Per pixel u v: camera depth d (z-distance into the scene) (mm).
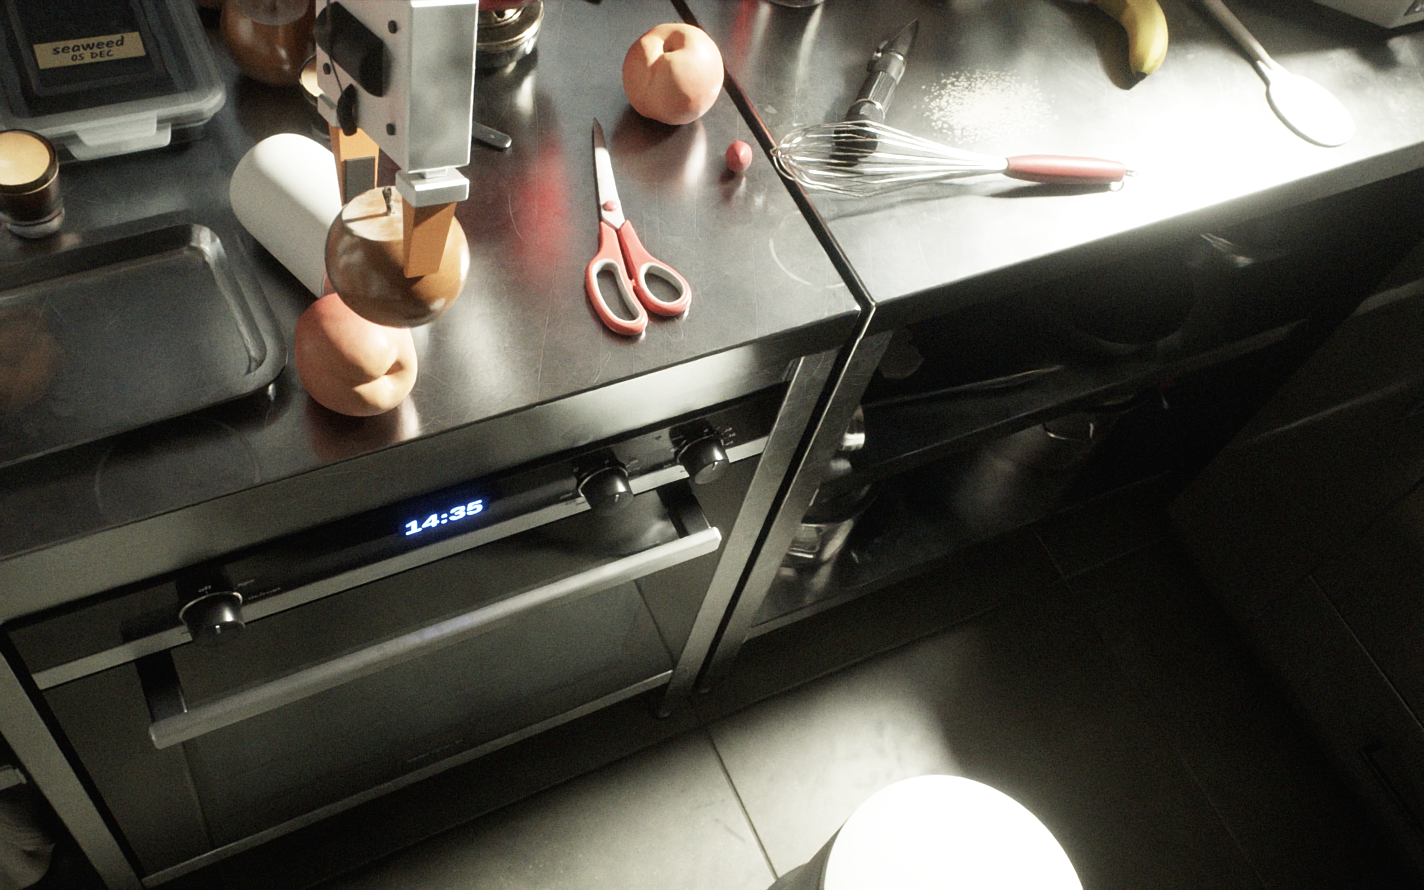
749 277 1060
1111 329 1548
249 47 1020
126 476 879
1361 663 1733
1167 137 1230
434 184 697
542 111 1111
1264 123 1263
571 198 1069
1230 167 1223
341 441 919
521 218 1049
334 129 760
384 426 931
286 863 1609
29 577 863
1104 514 2083
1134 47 1251
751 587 1528
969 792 1340
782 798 1756
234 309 956
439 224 722
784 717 1814
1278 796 1886
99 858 1300
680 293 1031
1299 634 1813
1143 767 1872
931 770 1813
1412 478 1584
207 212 971
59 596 911
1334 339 1624
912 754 1820
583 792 1713
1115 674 1940
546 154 1088
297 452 909
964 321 1522
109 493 871
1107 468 1888
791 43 1208
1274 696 1968
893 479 1815
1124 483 1880
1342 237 1700
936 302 1111
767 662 1851
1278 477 1765
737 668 1839
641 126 1123
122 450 888
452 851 1648
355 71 674
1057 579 2007
